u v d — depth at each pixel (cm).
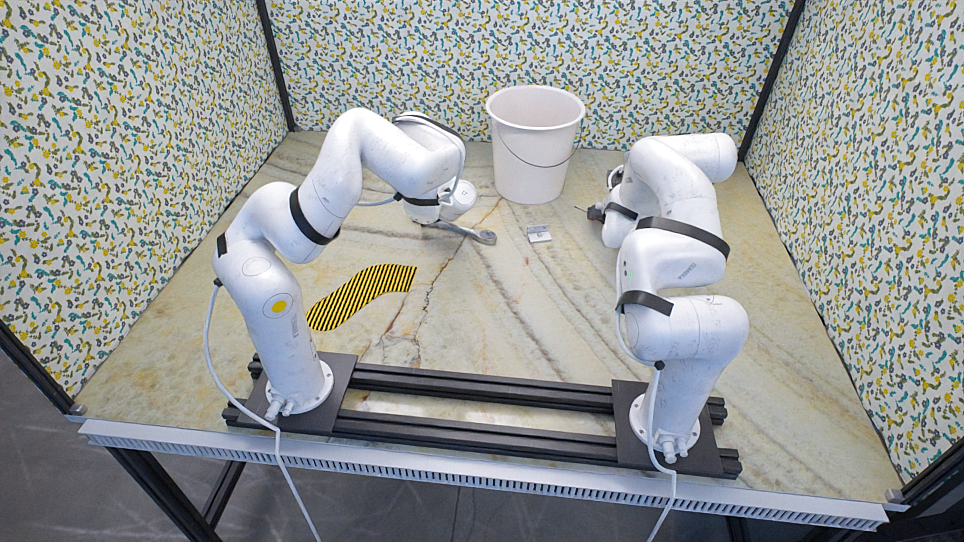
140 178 119.4
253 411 98.7
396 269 134.8
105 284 111.1
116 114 111.0
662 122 174.0
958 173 88.9
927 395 91.7
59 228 98.9
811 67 139.3
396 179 84.4
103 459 185.8
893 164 104.4
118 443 102.0
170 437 100.0
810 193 134.4
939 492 154.8
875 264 107.2
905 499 91.0
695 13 151.1
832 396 108.6
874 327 106.7
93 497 175.9
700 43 156.3
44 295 97.5
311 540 166.8
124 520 170.5
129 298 118.7
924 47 98.5
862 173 113.8
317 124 188.1
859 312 111.5
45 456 186.3
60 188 98.6
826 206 127.1
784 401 107.5
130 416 102.8
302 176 167.3
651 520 172.9
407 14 159.8
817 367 114.1
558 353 115.9
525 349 116.6
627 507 175.9
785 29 150.4
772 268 137.8
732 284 133.1
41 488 177.9
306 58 172.4
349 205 82.6
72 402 102.5
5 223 89.1
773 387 110.0
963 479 147.0
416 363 113.3
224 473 159.7
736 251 142.8
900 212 101.5
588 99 171.5
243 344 116.5
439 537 168.0
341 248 141.3
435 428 98.1
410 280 132.1
